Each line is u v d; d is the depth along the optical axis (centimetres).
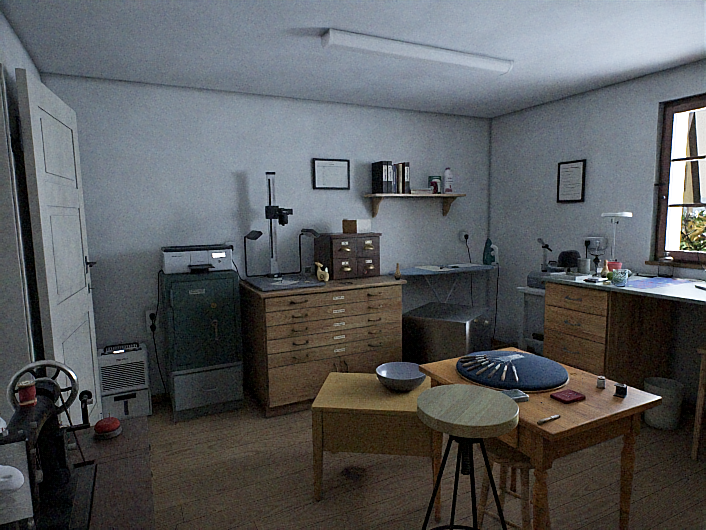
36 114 200.2
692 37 242.7
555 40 243.5
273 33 227.4
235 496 219.0
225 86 319.0
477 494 217.2
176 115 318.5
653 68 295.2
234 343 307.3
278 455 255.6
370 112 385.6
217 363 303.5
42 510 92.3
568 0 197.3
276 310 293.2
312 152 366.0
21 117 191.6
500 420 116.4
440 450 193.2
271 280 329.8
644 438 267.3
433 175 420.9
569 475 231.4
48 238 206.4
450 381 176.0
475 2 197.6
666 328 300.1
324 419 209.2
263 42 239.0
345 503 212.2
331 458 251.5
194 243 332.5
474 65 265.3
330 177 373.7
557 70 295.9
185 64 271.4
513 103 384.6
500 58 270.6
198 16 206.6
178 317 289.4
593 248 354.7
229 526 197.9
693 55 271.4
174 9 199.2
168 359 306.8
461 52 258.3
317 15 207.7
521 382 165.1
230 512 207.2
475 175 443.0
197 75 293.0
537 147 396.2
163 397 332.3
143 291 320.4
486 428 114.0
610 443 262.3
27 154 193.8
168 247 308.4
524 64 282.5
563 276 300.5
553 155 381.9
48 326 203.3
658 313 294.3
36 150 197.5
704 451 251.9
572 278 294.5
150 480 102.8
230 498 217.5
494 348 411.7
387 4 198.0
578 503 209.2
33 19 206.7
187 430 287.4
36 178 195.8
